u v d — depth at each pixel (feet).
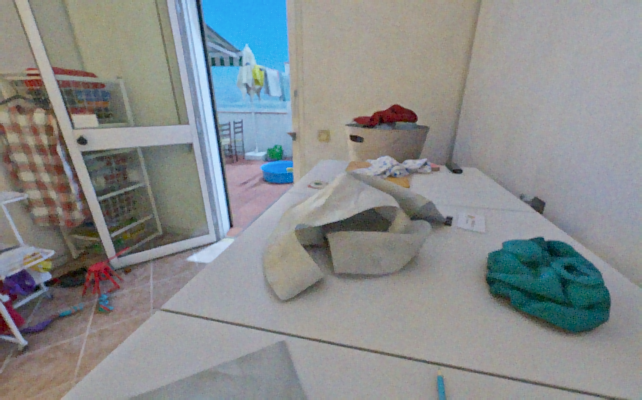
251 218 9.633
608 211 1.762
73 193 5.632
